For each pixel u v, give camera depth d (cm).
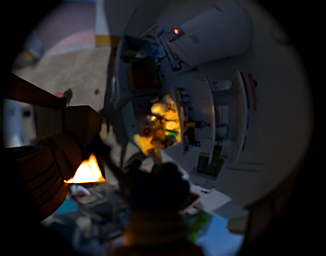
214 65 37.3
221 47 12.1
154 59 88.9
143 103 83.1
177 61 65.2
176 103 61.2
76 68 43.8
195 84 62.0
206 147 68.7
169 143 94.9
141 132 81.2
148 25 51.4
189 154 90.7
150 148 88.2
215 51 17.3
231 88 34.0
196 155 81.5
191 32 12.8
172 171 6.7
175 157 115.5
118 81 62.5
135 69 67.2
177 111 61.8
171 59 69.5
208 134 64.9
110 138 123.9
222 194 36.8
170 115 85.9
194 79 60.6
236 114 36.2
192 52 26.1
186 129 71.5
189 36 15.8
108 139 120.7
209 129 63.1
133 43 74.3
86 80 75.2
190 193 98.5
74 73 44.7
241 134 24.9
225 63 27.4
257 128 17.1
